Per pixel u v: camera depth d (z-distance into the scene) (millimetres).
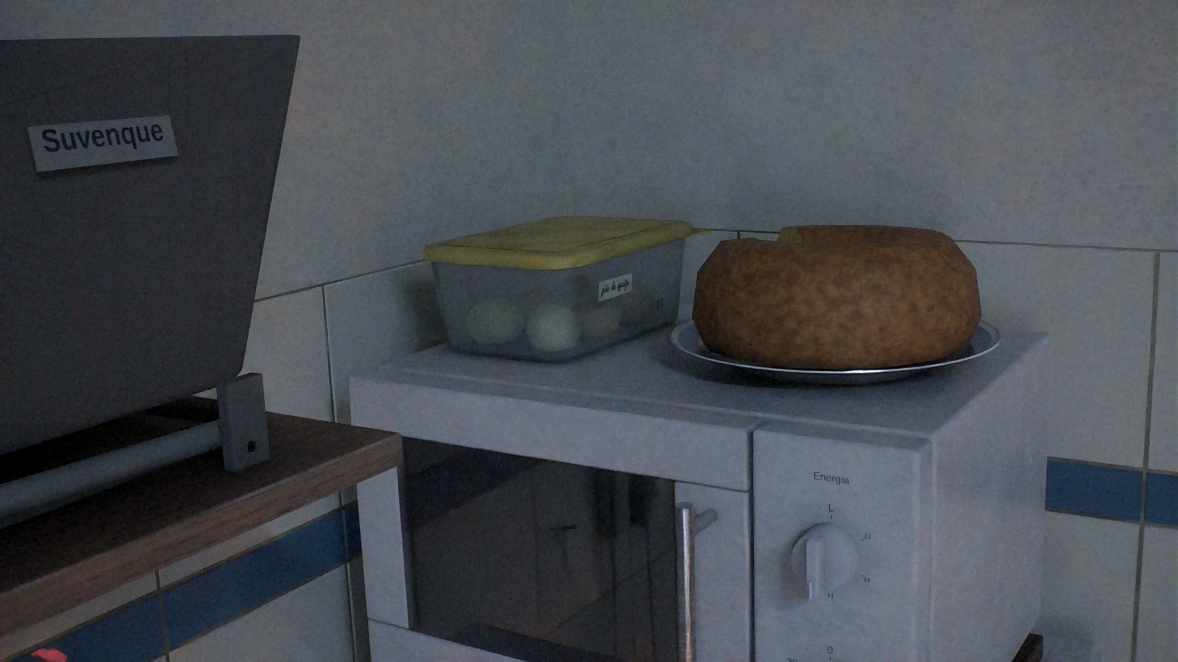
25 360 508
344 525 1121
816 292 874
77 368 532
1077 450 1159
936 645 828
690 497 856
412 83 1157
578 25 1355
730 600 855
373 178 1122
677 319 1162
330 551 1107
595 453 890
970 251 1177
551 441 908
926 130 1180
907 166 1196
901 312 875
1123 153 1092
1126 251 1103
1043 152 1128
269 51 581
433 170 1192
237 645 1021
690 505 812
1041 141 1127
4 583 486
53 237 505
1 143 474
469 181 1240
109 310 539
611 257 1023
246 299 609
